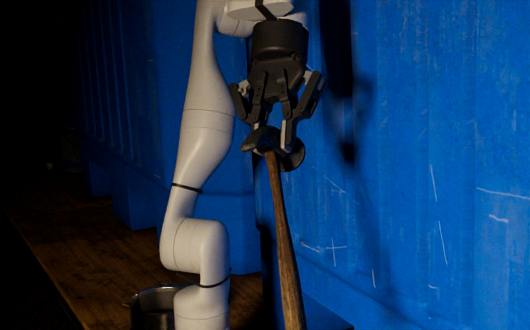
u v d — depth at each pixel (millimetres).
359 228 1315
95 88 2490
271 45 1050
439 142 1097
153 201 2149
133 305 1661
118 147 2353
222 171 1958
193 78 1389
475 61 1027
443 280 1134
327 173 1383
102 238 2383
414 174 1158
